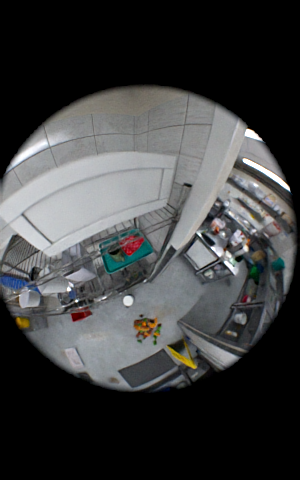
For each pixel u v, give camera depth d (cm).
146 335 94.9
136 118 18.7
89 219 16.6
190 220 28.2
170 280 167.6
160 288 157.5
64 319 94.4
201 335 52.2
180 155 18.9
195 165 17.3
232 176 161.8
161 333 102.2
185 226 31.6
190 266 186.7
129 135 24.9
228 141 6.8
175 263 192.0
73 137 14.9
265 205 104.0
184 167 20.5
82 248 42.1
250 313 76.3
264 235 109.3
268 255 99.1
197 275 172.1
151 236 66.2
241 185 139.1
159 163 15.2
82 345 70.6
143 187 18.8
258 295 69.3
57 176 7.3
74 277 32.7
